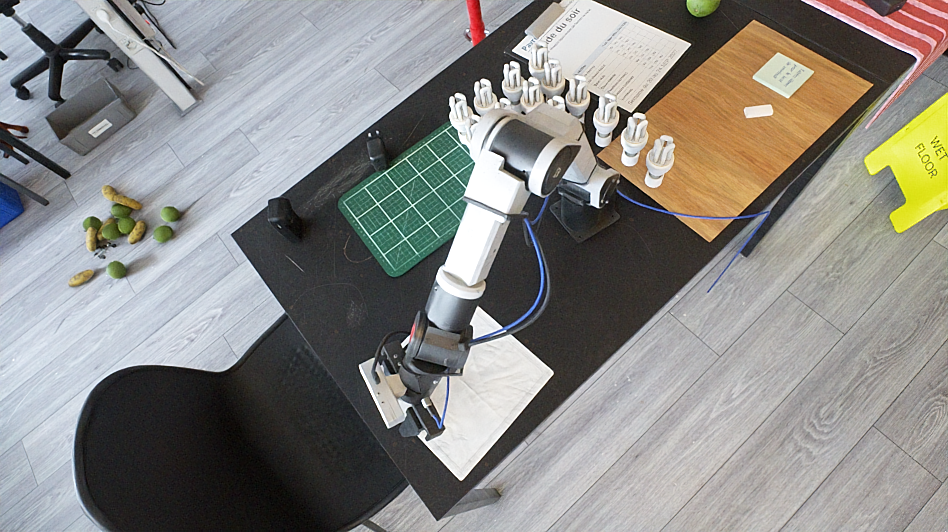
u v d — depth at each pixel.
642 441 1.418
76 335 1.853
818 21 1.001
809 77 0.950
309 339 0.894
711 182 0.894
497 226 0.540
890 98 1.019
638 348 1.522
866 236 1.550
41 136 2.326
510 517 1.392
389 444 0.800
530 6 1.139
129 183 2.117
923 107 1.694
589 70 1.035
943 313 1.427
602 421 1.455
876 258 1.518
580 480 1.402
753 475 1.342
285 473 1.043
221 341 1.750
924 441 1.310
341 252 0.956
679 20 1.057
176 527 0.777
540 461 1.438
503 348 0.833
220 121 2.179
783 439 1.364
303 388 1.145
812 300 1.499
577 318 0.835
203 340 1.762
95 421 0.816
